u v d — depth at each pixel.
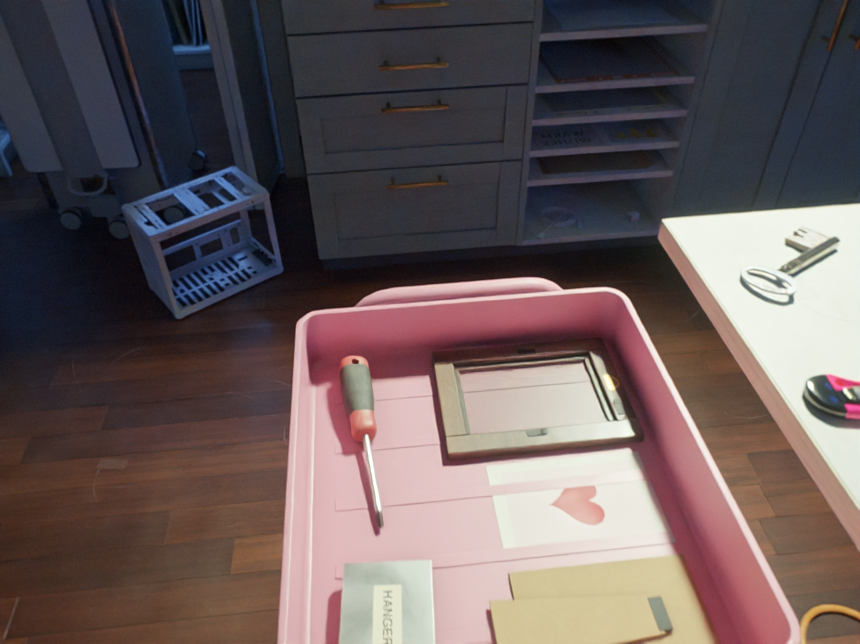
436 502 0.639
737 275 0.663
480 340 0.791
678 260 0.709
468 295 0.755
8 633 1.284
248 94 2.213
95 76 1.905
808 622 1.259
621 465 0.665
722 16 1.670
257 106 2.307
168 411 1.698
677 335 1.870
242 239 2.191
